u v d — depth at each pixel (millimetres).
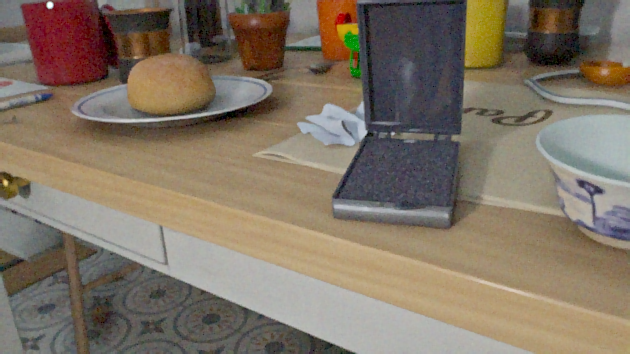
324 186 338
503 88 552
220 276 444
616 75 562
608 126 282
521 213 289
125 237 510
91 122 521
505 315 229
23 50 1011
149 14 604
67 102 614
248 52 744
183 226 346
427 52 333
